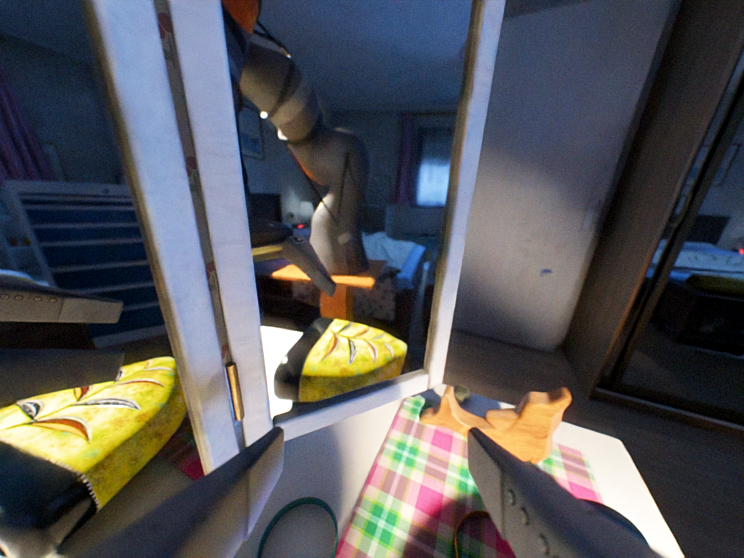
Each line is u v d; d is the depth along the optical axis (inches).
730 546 33.63
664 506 37.63
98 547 2.05
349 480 11.08
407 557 8.74
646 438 48.51
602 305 58.64
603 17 51.52
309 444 12.56
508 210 68.04
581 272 71.16
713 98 38.25
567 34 54.29
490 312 77.75
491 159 66.42
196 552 2.27
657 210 45.83
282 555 8.72
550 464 12.09
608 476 11.83
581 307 69.68
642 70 51.29
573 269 65.58
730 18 38.12
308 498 10.01
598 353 56.40
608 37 51.97
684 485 40.65
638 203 52.18
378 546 8.97
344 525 9.58
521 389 59.35
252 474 3.20
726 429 50.11
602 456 12.76
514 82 60.13
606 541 2.12
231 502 2.81
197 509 2.45
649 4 48.66
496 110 63.08
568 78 56.08
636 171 55.31
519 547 2.81
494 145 65.28
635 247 50.26
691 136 41.13
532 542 2.58
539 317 72.26
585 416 52.75
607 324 54.99
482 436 3.96
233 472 3.02
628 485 11.50
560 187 61.99
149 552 2.00
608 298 56.62
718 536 34.57
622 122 54.48
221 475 2.96
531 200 65.23
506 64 59.84
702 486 40.67
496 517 3.26
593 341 59.61
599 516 2.38
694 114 41.44
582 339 65.42
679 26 50.31
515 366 67.54
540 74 57.82
